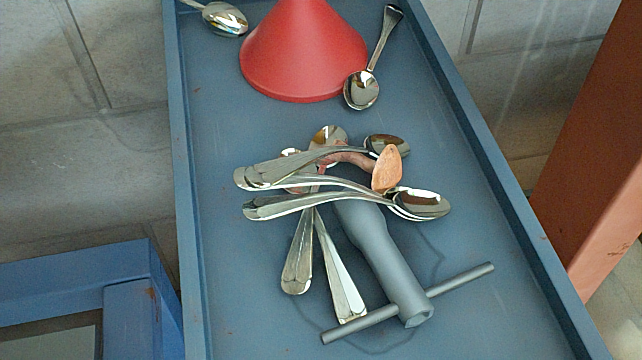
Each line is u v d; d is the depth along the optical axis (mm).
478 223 407
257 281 380
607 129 402
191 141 457
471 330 357
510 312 365
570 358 346
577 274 497
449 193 423
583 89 421
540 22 737
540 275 372
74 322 1038
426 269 384
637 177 388
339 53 480
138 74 668
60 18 596
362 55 503
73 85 661
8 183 760
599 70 399
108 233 889
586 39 786
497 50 766
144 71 666
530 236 378
